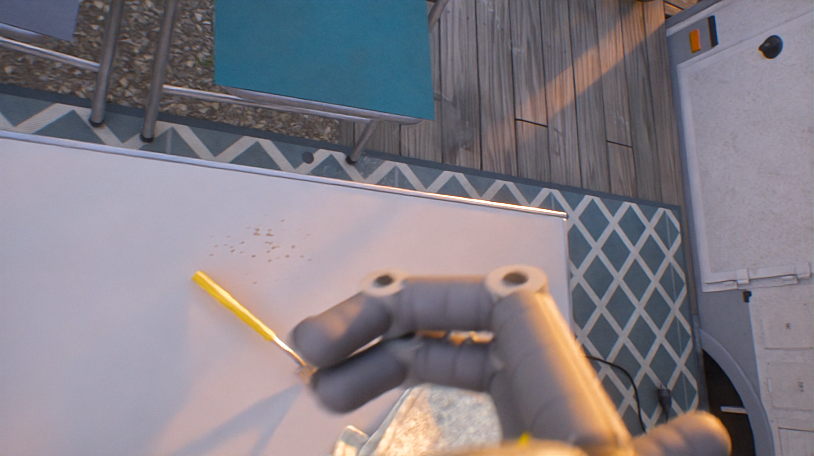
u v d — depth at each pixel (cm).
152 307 53.2
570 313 80.0
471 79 175.8
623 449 9.9
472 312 15.0
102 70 108.1
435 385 15.9
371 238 66.3
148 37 128.4
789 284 188.4
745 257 200.1
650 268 202.1
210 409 54.2
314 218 63.1
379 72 103.7
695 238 218.7
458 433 63.9
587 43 207.7
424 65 108.4
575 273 182.8
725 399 214.4
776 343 189.4
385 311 15.6
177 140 127.2
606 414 10.6
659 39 231.7
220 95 119.7
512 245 77.0
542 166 184.5
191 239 56.1
